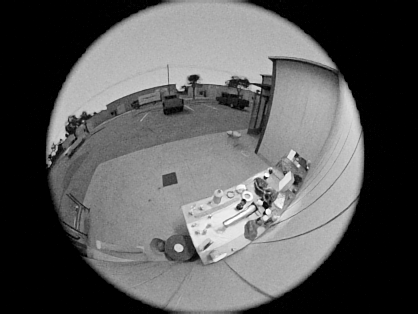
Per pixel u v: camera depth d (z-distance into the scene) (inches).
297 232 6.74
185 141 142.94
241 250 18.23
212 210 32.33
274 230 17.46
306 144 48.39
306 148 49.06
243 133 170.95
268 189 29.81
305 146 49.82
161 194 72.16
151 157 111.91
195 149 125.80
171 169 96.46
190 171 94.94
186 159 109.63
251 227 24.99
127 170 90.91
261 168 97.00
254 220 27.27
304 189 24.75
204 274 9.18
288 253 3.90
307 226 5.57
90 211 32.01
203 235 24.50
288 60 25.95
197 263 19.28
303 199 17.71
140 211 56.14
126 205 56.83
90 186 56.21
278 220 23.43
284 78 43.61
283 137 72.50
